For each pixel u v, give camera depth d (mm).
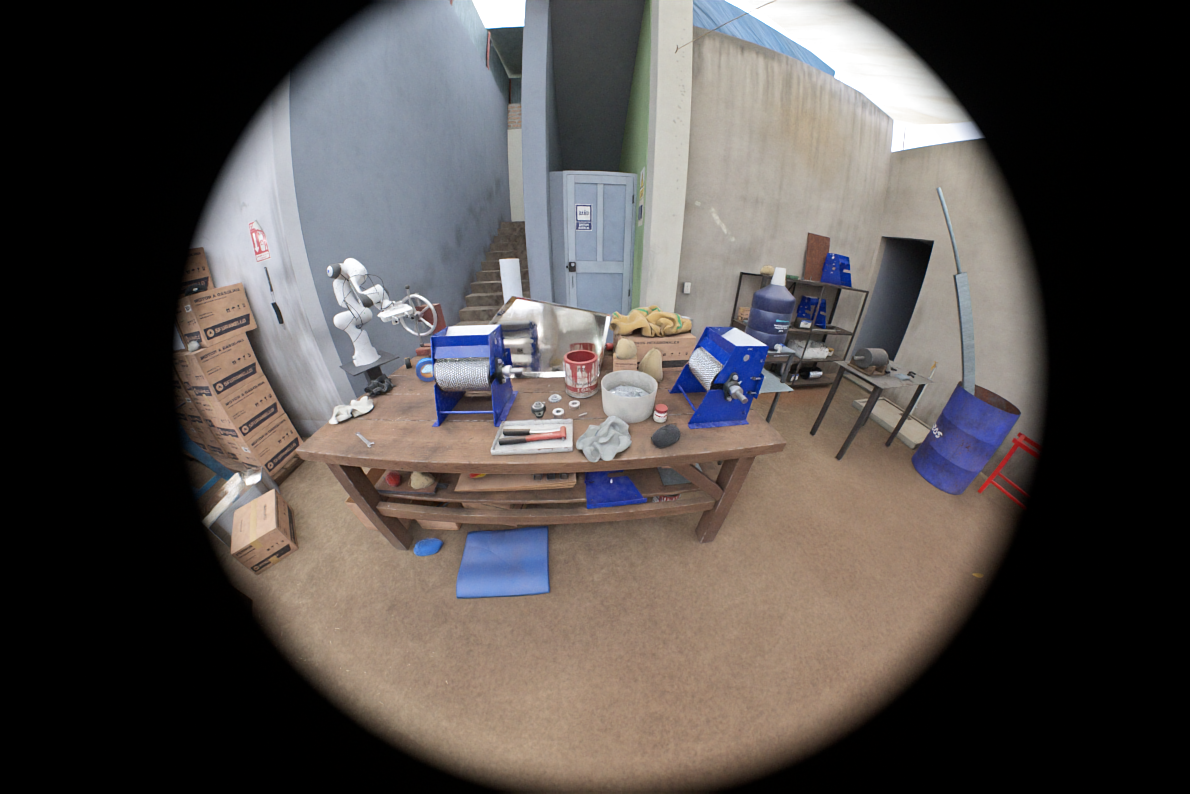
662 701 637
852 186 2212
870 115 1789
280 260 1057
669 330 1361
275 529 813
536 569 1125
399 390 1193
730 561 1186
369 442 814
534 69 1729
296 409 1557
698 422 1023
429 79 2004
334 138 1160
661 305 2477
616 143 3416
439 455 807
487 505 1300
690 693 656
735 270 2617
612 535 1355
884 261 2622
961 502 1165
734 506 1516
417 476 1036
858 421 1646
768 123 1915
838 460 1812
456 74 2500
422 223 2555
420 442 856
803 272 2682
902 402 2365
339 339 1562
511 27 3148
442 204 2927
